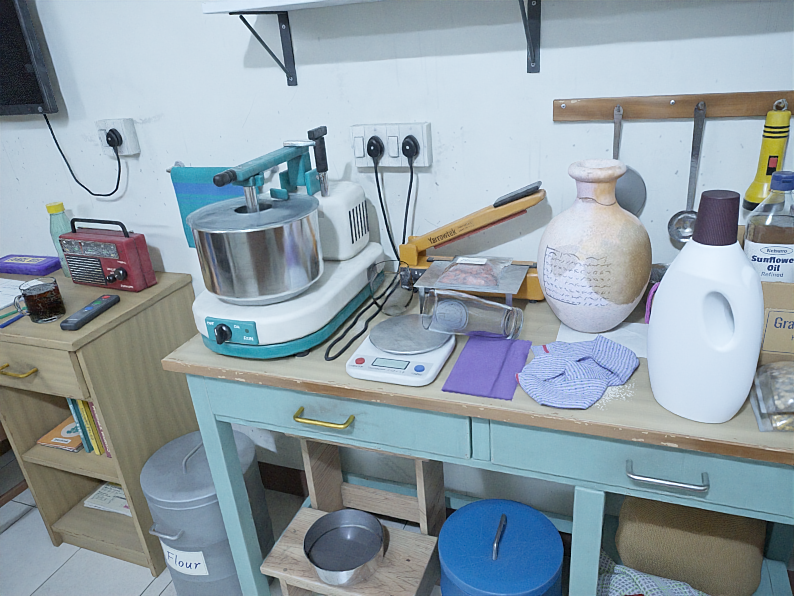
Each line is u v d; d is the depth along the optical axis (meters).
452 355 1.055
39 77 1.488
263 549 1.558
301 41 1.297
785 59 1.009
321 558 1.362
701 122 1.057
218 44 1.370
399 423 1.015
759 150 1.077
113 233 1.592
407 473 1.712
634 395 0.903
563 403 0.881
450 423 0.976
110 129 1.521
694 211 1.118
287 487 1.923
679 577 1.223
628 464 0.876
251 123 1.424
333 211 1.204
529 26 1.122
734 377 0.778
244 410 1.139
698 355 0.787
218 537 1.442
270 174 1.464
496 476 1.601
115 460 1.501
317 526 1.409
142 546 1.624
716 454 0.832
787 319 0.886
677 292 0.783
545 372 0.963
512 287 1.120
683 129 1.106
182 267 1.694
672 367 0.823
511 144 1.228
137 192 1.639
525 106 1.188
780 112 0.998
